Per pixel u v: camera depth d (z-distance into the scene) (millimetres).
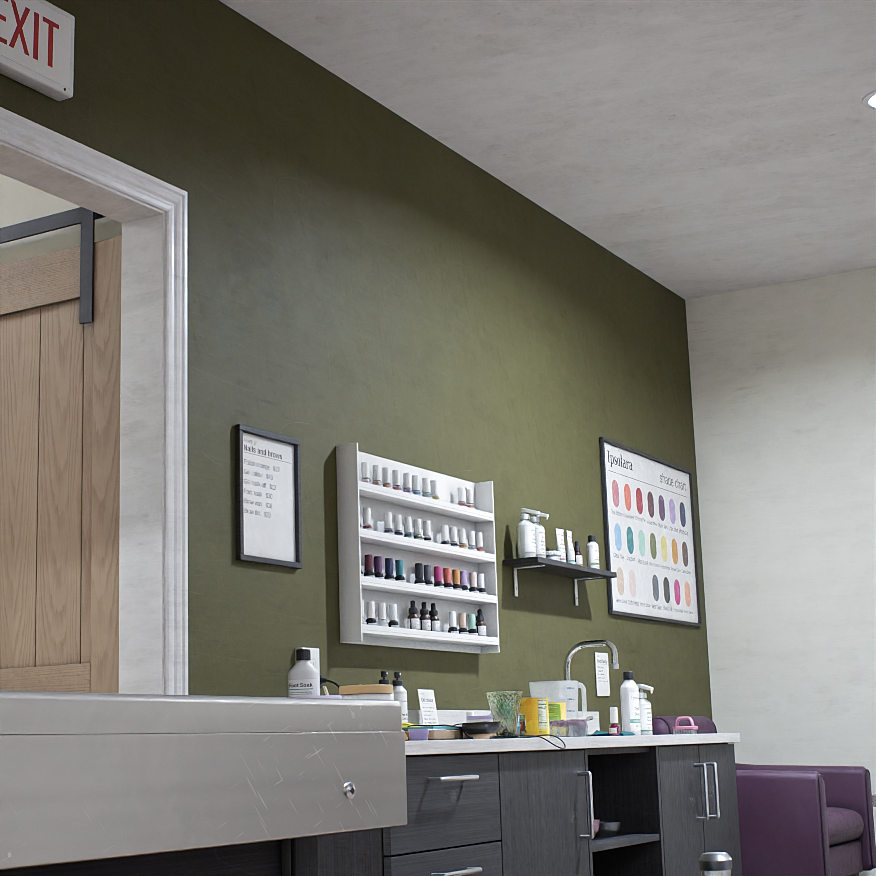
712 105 4677
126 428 3568
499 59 4318
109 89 3500
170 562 3466
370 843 3224
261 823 560
